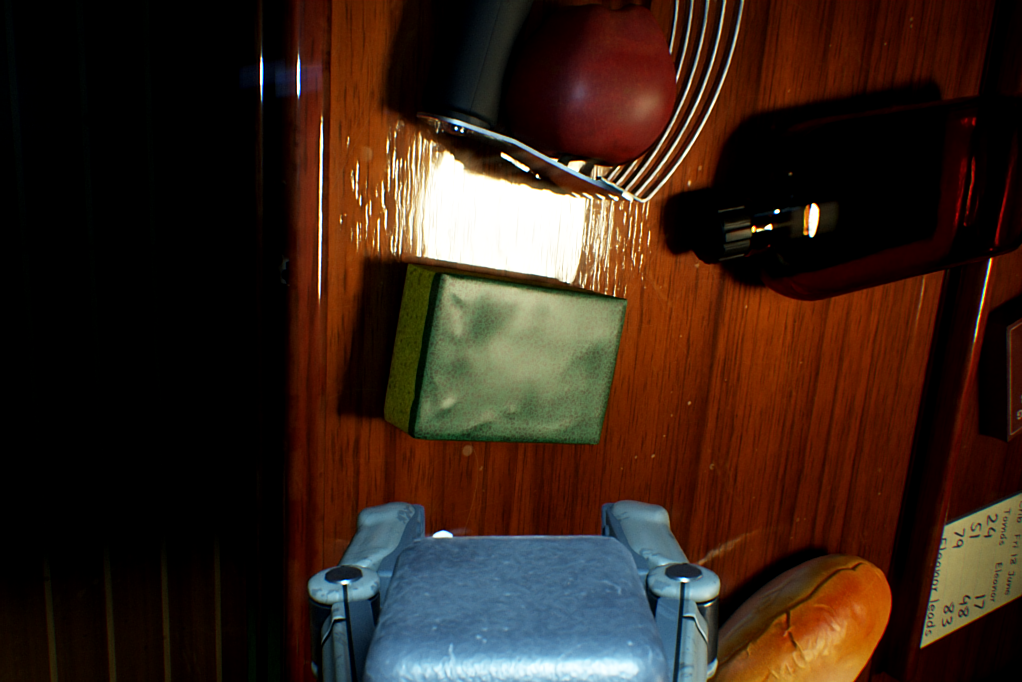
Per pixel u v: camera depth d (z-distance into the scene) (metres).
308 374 0.346
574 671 0.066
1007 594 0.740
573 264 0.435
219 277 1.084
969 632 0.730
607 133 0.353
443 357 0.371
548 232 0.422
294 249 0.331
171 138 1.018
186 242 1.054
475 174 0.395
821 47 0.484
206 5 1.003
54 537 1.059
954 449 0.610
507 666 0.066
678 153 0.366
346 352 0.384
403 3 0.360
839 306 0.545
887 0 0.501
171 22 0.989
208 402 1.115
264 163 0.347
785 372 0.534
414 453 0.414
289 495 0.356
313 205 0.330
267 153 0.339
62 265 0.992
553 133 0.355
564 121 0.350
